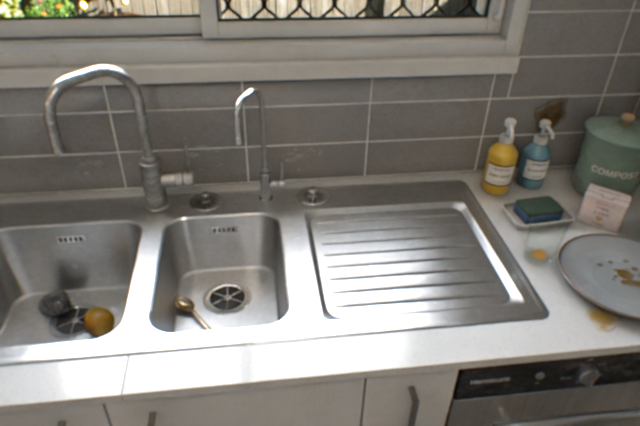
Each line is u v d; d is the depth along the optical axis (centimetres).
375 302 107.0
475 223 128.5
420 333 100.4
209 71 121.0
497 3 126.6
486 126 140.8
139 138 129.8
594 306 107.2
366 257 118.8
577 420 106.7
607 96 140.4
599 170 133.0
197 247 132.2
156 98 124.7
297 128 133.8
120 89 122.4
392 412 104.6
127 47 118.2
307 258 116.6
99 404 91.9
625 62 135.4
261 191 132.5
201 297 128.2
